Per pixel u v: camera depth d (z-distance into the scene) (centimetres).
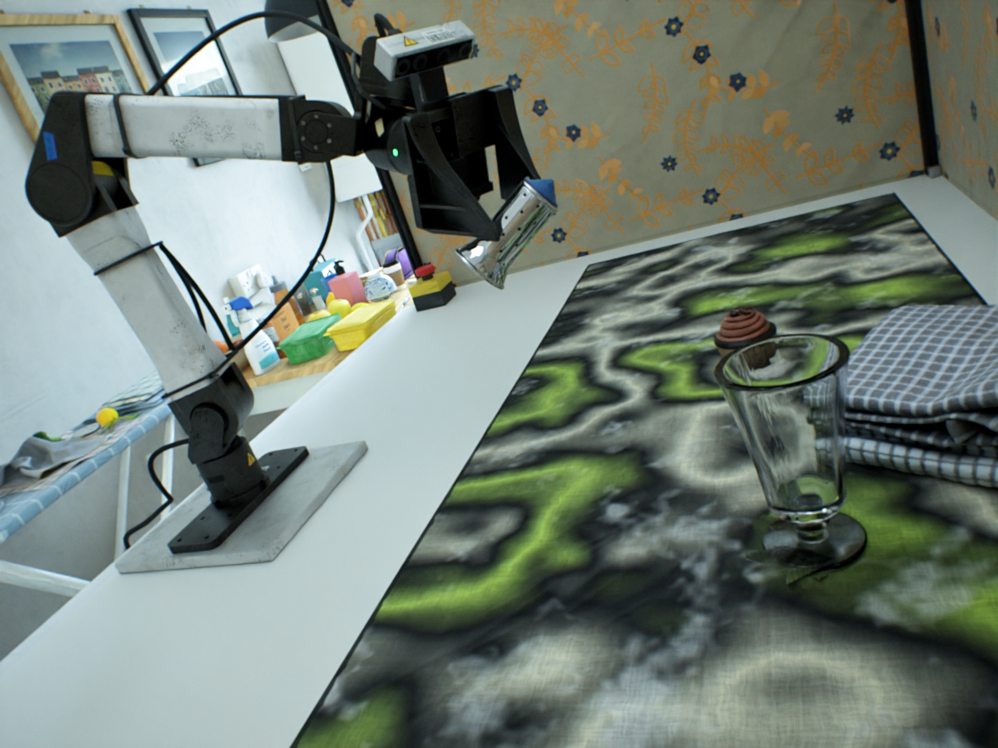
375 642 55.3
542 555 58.7
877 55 118.4
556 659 47.7
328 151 68.8
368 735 46.8
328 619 60.2
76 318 196.2
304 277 90.5
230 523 78.0
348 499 79.8
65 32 207.6
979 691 36.1
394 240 313.1
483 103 65.1
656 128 133.4
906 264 89.7
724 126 129.9
